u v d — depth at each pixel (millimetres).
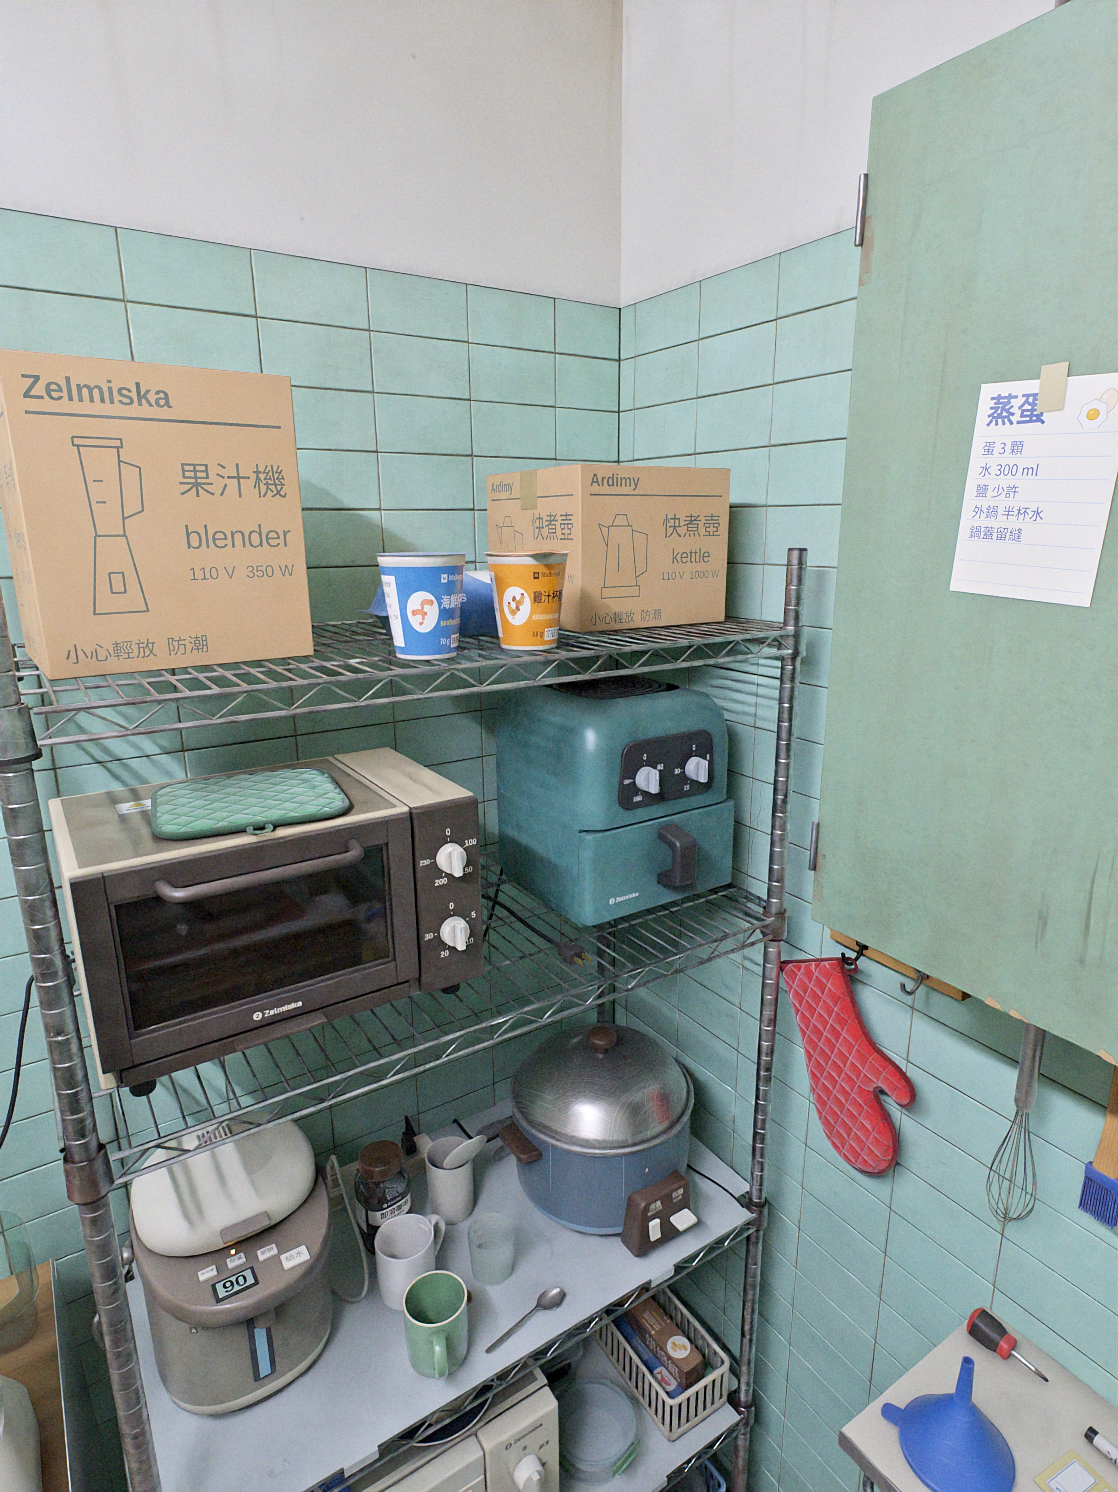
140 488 758
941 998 1074
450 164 1193
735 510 1243
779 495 1171
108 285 1005
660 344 1323
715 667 1331
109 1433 1320
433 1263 1161
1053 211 561
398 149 1151
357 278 1156
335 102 1097
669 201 1263
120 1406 805
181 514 782
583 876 1094
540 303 1311
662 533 1080
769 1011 1231
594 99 1290
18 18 912
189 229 1039
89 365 717
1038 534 599
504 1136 1248
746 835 1327
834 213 1035
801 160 1063
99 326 1008
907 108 632
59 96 944
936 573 669
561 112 1266
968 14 872
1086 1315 976
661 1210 1208
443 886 937
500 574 886
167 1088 1253
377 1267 1145
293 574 855
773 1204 1406
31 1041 1136
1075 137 544
